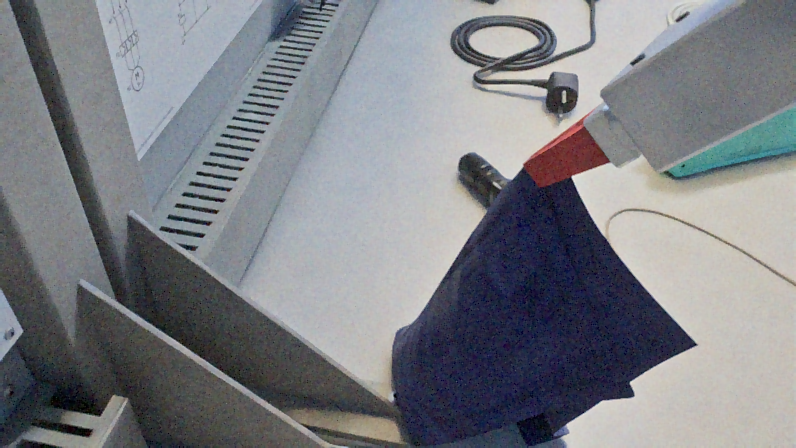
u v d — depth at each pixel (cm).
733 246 63.3
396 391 46.5
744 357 54.2
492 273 35.9
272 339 44.6
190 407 41.6
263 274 58.1
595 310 33.8
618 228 64.5
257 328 44.1
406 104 78.0
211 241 46.4
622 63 87.3
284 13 70.1
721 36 21.5
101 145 35.2
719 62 21.9
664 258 61.9
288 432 41.4
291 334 43.8
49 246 32.2
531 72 84.6
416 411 43.6
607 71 85.7
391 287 57.7
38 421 38.6
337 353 52.5
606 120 26.0
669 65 22.9
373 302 56.4
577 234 32.6
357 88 80.0
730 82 22.0
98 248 38.4
